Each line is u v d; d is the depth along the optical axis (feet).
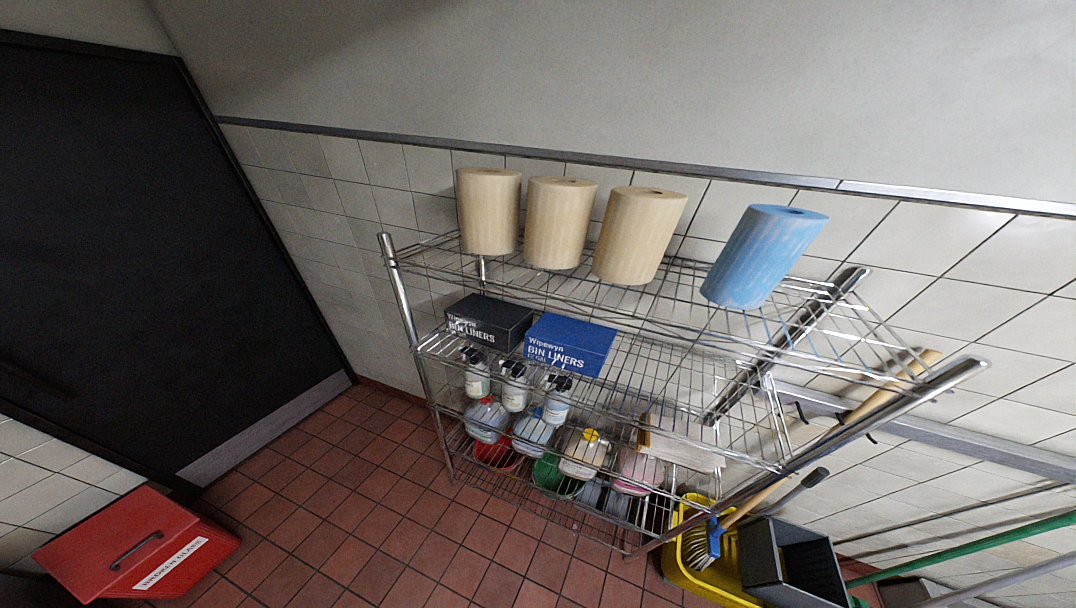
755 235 1.500
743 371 2.976
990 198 1.669
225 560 4.135
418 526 4.639
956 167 1.645
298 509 4.720
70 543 3.279
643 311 2.956
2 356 2.811
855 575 4.498
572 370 2.563
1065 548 2.924
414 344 2.666
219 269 3.985
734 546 4.461
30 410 3.163
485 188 1.855
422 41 2.181
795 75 1.645
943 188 1.711
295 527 4.516
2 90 2.374
